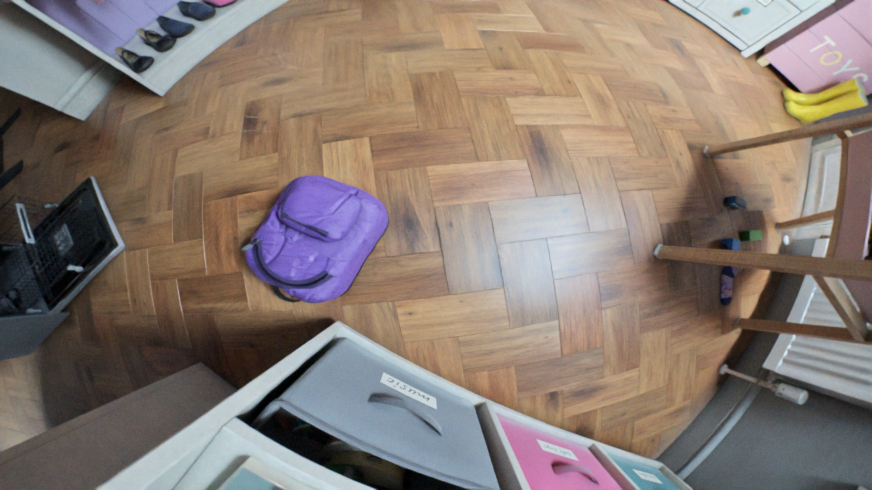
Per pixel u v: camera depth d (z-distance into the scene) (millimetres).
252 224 573
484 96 619
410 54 626
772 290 605
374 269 574
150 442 261
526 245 588
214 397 460
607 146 618
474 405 488
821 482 205
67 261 490
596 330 576
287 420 447
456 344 565
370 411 298
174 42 505
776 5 454
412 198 589
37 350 495
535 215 595
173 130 588
